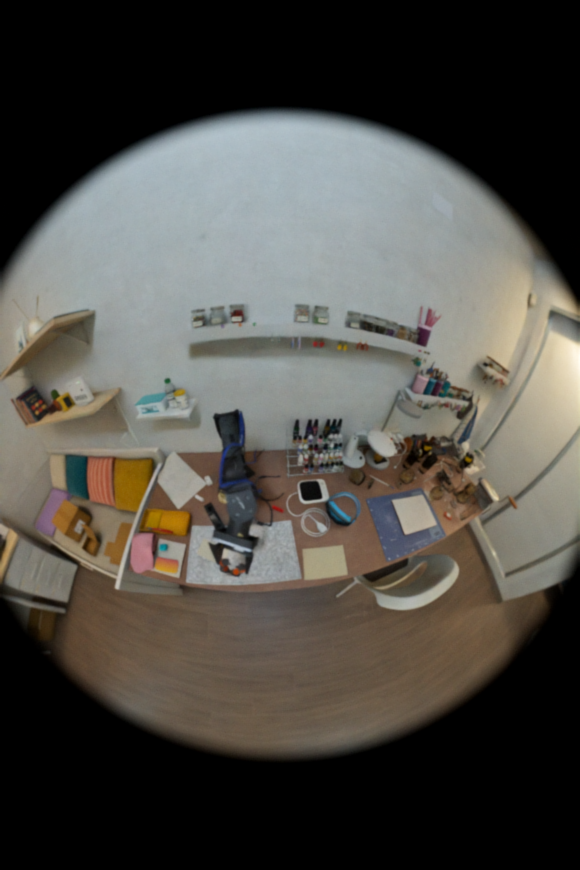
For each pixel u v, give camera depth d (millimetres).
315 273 450
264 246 373
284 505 753
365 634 613
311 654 548
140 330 497
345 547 592
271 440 993
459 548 933
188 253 346
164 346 571
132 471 879
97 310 367
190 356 624
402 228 270
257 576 504
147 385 672
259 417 876
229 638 622
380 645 517
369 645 538
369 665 412
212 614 743
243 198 228
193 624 655
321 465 849
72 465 800
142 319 470
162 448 962
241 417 508
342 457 891
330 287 487
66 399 464
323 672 430
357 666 427
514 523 519
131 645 360
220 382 725
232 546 318
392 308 526
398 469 910
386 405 883
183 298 460
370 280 455
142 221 193
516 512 529
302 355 676
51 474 749
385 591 464
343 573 508
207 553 552
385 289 473
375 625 651
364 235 327
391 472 895
